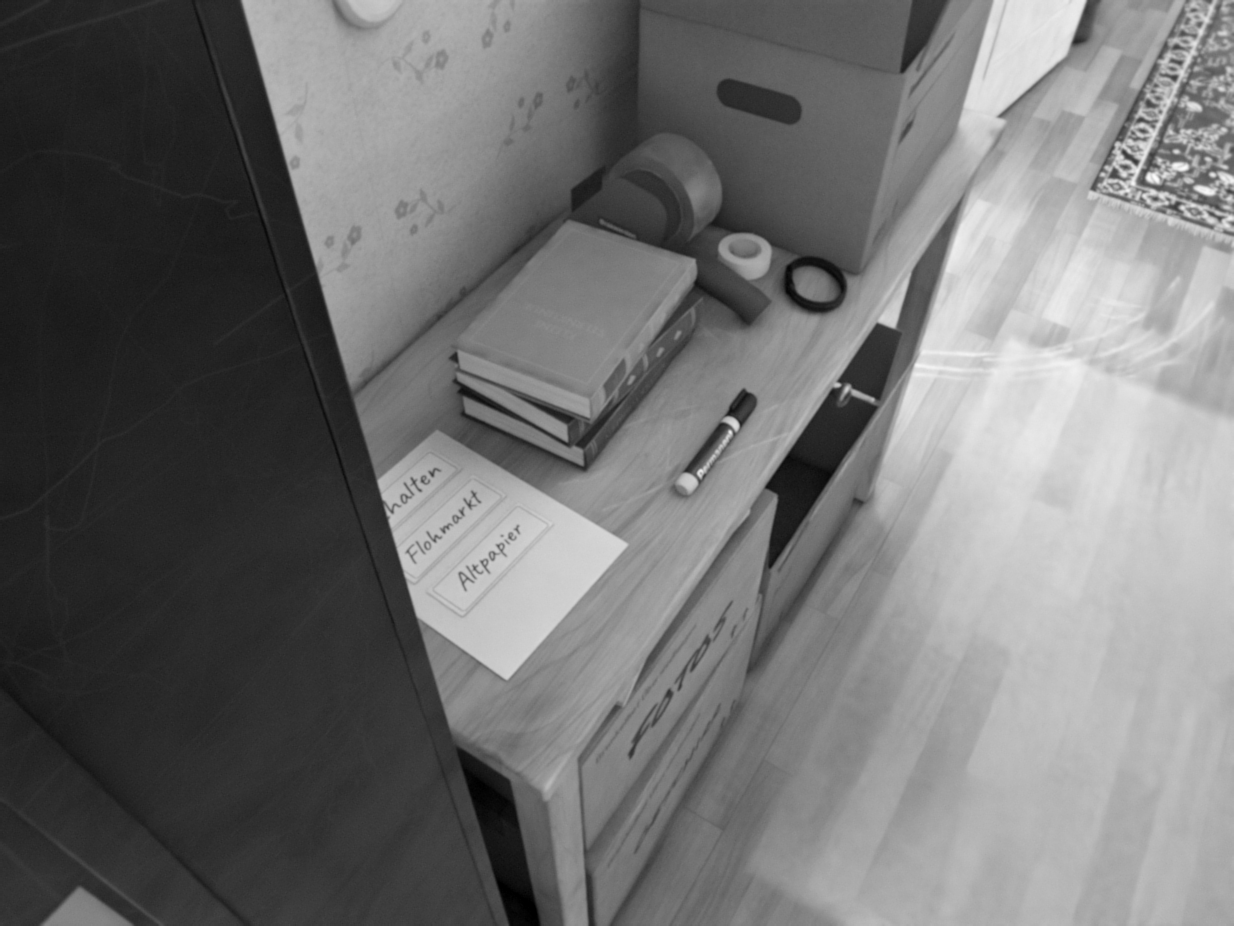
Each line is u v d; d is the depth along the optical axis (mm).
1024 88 2700
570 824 798
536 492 800
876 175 906
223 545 256
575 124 1023
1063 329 2054
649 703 972
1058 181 2432
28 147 166
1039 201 2372
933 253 1324
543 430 804
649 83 969
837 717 1462
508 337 795
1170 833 1342
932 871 1310
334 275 796
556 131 997
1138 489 1761
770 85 901
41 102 165
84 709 235
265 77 651
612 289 836
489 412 837
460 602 728
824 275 994
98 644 231
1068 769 1406
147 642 245
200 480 238
